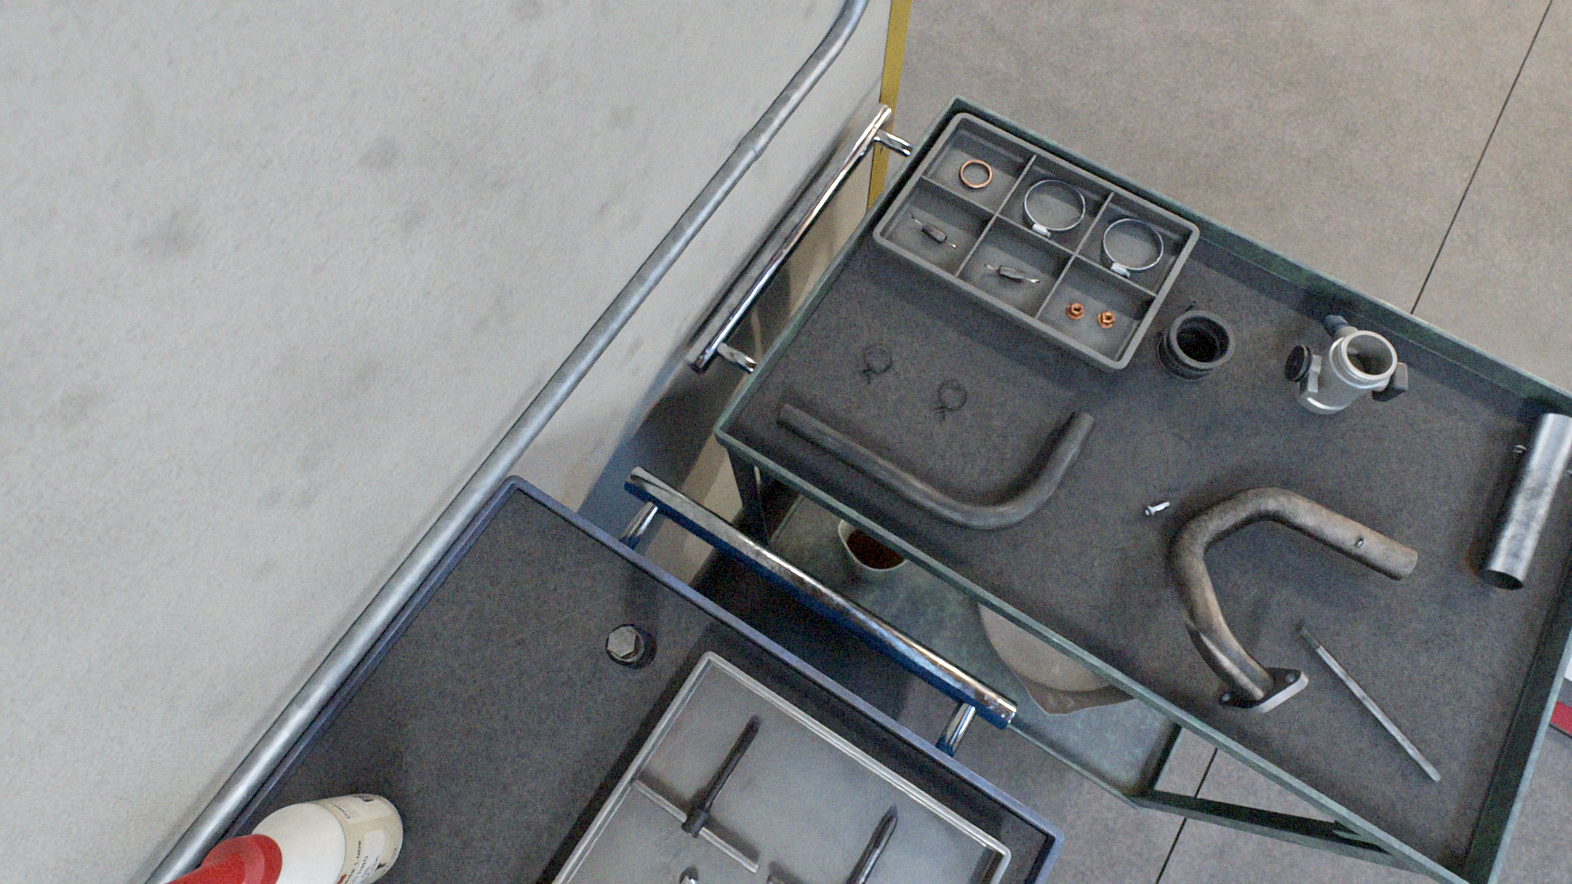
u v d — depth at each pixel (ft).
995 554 2.434
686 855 1.745
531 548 1.978
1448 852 2.168
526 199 1.591
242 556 1.429
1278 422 2.567
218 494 1.308
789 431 2.531
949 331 2.676
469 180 1.427
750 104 2.206
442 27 1.210
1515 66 6.307
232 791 1.719
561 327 1.960
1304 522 2.355
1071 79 6.285
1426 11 6.490
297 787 1.805
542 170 1.587
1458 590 2.393
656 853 1.747
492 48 1.315
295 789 1.804
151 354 1.082
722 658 1.824
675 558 4.117
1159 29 6.442
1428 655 2.333
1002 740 4.727
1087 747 4.316
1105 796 4.627
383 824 1.692
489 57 1.319
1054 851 1.730
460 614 1.927
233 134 1.022
